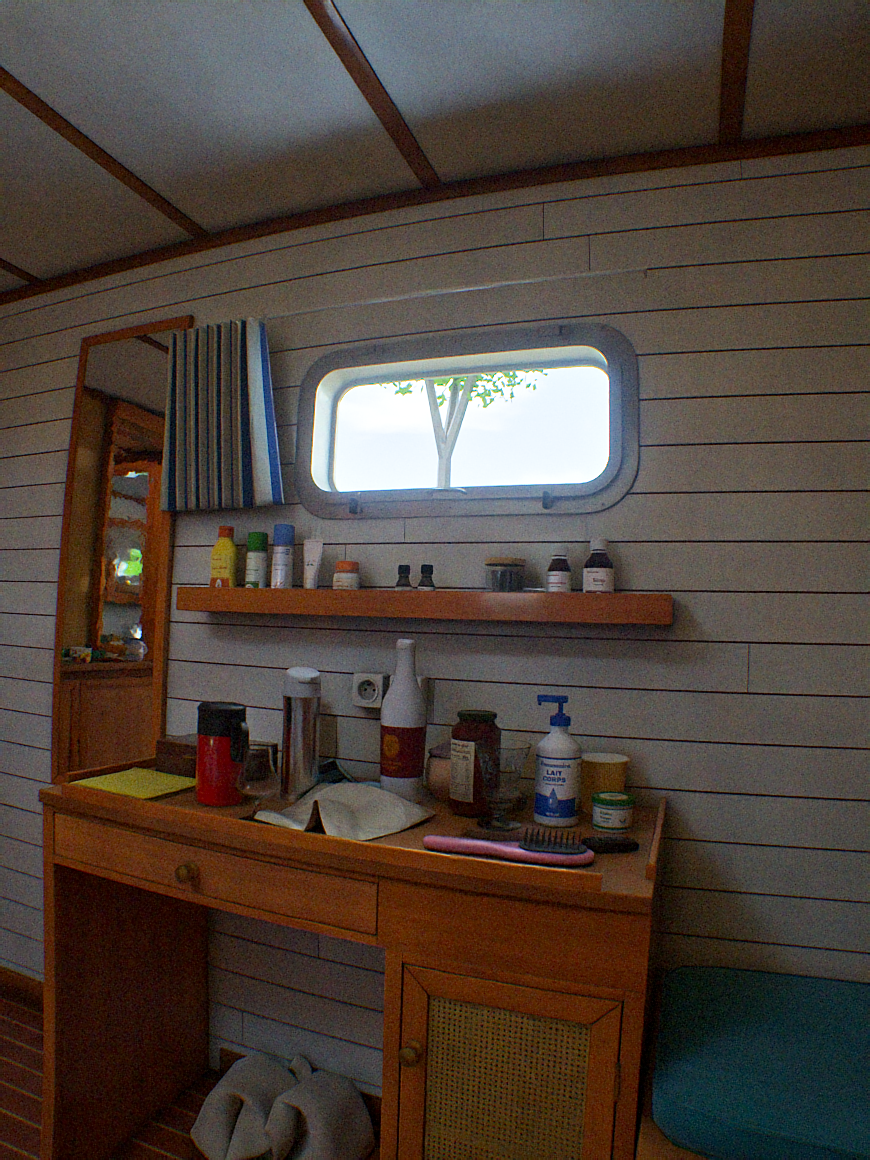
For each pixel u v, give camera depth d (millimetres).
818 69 1052
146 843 1041
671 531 1245
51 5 980
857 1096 735
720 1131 704
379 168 1400
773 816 1146
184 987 1427
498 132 1273
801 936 1111
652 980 1064
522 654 1322
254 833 963
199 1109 1349
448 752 1226
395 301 1471
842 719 1121
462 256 1426
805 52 1021
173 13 994
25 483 1827
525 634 1323
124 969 1264
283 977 1443
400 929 889
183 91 1162
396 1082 874
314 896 935
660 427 1265
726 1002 955
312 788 1191
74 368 1796
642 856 930
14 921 1738
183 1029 1416
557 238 1361
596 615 1171
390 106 1201
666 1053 838
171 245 1704
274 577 1431
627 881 831
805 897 1118
